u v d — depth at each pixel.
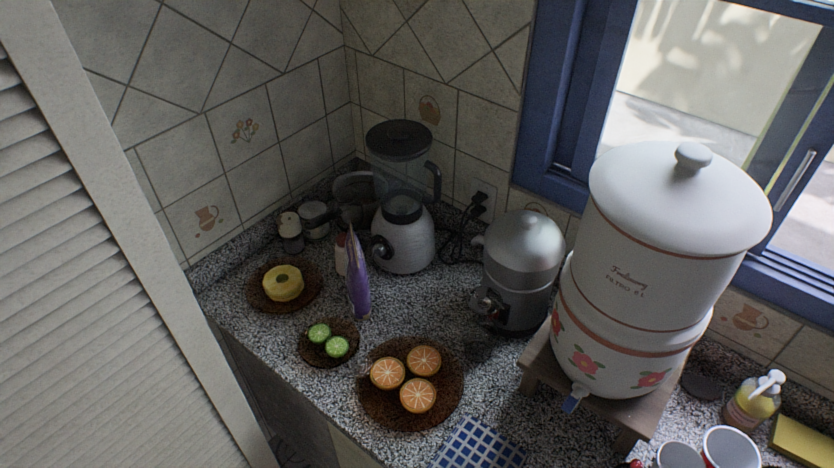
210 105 1.096
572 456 1.001
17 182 0.533
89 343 0.692
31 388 0.650
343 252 1.274
